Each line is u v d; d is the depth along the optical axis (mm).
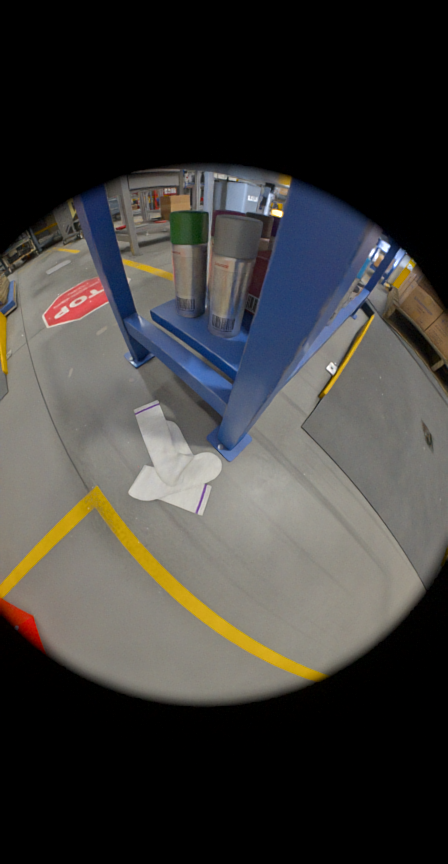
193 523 376
